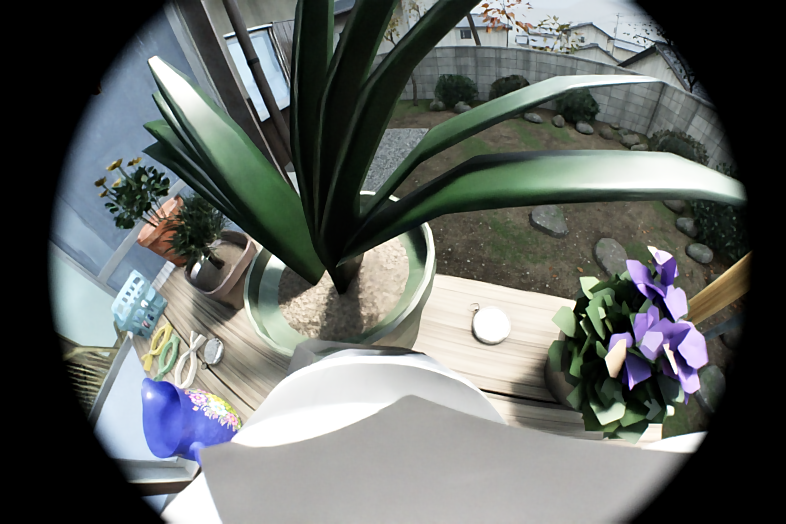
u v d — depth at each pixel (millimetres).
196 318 372
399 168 109
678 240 1358
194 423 155
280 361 298
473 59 3381
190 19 365
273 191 151
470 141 2863
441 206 69
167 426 162
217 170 113
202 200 278
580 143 2619
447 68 3727
